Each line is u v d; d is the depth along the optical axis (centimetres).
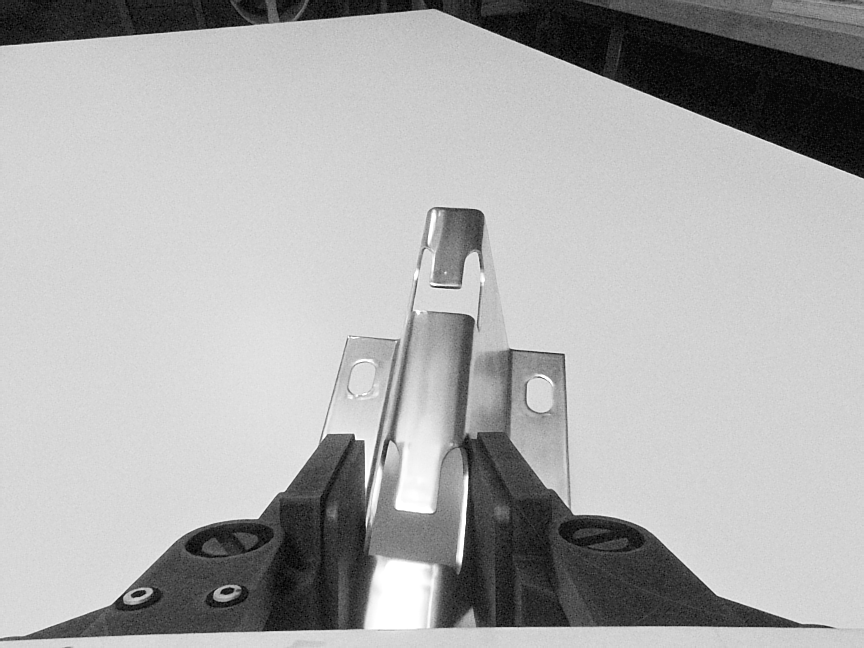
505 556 6.9
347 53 72.9
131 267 32.0
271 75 64.8
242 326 27.4
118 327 27.6
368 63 68.5
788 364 24.6
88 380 24.6
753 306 27.9
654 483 19.8
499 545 6.9
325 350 25.9
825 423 21.9
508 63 67.2
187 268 31.8
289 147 46.6
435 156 44.4
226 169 43.1
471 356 11.0
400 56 71.1
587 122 50.0
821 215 35.3
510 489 7.0
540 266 31.3
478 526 8.8
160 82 63.2
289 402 23.3
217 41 80.0
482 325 12.5
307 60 70.3
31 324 27.9
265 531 6.5
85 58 72.8
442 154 44.7
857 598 16.6
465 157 44.1
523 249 32.8
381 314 28.0
